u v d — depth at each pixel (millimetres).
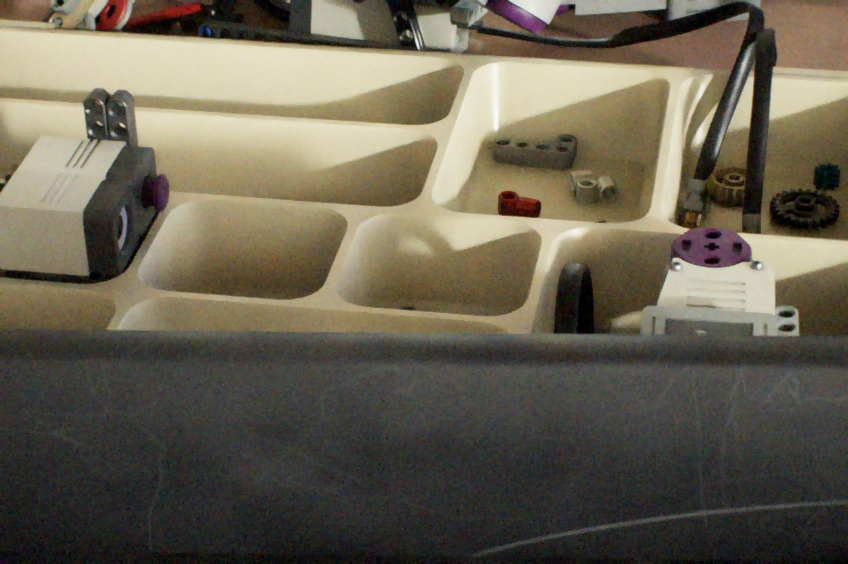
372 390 444
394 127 764
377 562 465
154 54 832
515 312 656
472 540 464
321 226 717
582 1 916
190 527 465
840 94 790
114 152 692
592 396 442
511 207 775
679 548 463
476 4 821
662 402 442
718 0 924
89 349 445
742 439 447
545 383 441
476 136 805
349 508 461
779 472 451
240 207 719
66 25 849
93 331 451
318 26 869
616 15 937
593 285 710
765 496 455
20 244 670
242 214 720
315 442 452
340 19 865
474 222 707
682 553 464
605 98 808
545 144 811
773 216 769
